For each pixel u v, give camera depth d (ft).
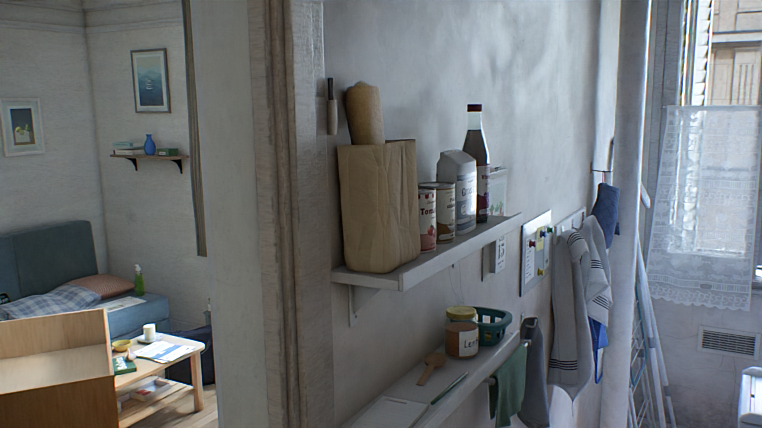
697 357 10.767
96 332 10.007
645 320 11.075
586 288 7.506
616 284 9.277
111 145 16.924
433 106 4.443
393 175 3.355
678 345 10.881
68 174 16.564
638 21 8.580
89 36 16.638
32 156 15.704
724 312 10.452
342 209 3.413
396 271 3.435
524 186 6.346
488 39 5.226
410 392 4.102
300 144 2.895
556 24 6.872
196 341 12.876
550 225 7.183
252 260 3.061
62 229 15.781
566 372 7.501
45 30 15.742
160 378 13.209
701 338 10.667
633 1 8.554
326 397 3.318
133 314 14.675
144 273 17.132
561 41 7.091
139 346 12.662
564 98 7.382
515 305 6.391
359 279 3.381
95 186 17.271
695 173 10.186
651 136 10.556
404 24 3.999
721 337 11.121
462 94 4.857
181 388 12.774
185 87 15.321
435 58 4.412
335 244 3.521
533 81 6.336
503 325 4.746
